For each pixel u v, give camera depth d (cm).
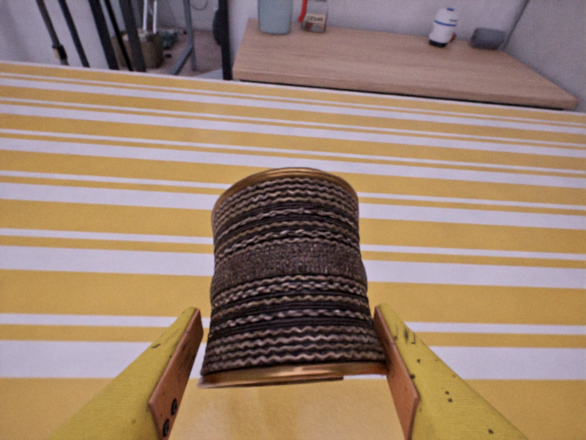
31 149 36.9
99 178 34.5
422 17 104.6
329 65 76.3
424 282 28.8
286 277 8.7
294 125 47.6
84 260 26.8
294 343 7.8
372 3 101.3
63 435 6.2
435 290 28.3
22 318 22.8
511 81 81.9
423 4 102.1
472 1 102.0
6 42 105.1
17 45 105.8
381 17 104.2
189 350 9.5
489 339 25.4
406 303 27.0
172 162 37.9
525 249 33.3
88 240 28.3
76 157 36.7
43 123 41.0
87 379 20.4
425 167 42.9
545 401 22.4
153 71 111.9
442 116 55.4
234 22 103.6
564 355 25.1
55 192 32.2
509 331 26.1
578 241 35.1
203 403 20.1
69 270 26.0
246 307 8.8
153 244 28.8
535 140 52.4
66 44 106.2
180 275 26.7
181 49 107.2
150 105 47.4
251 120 47.3
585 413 22.1
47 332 22.2
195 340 10.0
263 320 8.4
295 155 41.7
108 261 27.0
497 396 22.3
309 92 56.9
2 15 99.8
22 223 28.9
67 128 40.8
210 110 48.2
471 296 28.3
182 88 52.7
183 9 99.3
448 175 42.0
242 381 7.6
